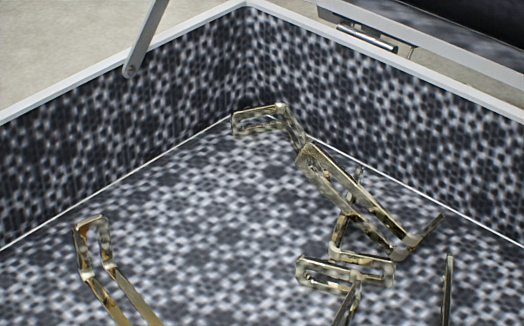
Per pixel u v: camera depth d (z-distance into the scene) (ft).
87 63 1.683
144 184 1.324
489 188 1.215
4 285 1.148
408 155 1.299
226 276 1.162
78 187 1.292
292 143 1.390
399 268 1.170
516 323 1.083
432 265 1.174
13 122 1.152
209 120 1.456
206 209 1.272
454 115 1.203
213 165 1.356
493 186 1.208
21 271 1.170
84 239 1.128
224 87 1.446
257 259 1.188
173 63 1.334
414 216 1.257
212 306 1.118
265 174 1.337
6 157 1.164
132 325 1.091
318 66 1.351
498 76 1.183
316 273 1.165
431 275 1.158
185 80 1.368
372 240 1.175
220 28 1.381
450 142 1.229
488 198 1.224
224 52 1.409
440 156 1.254
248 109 1.396
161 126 1.372
